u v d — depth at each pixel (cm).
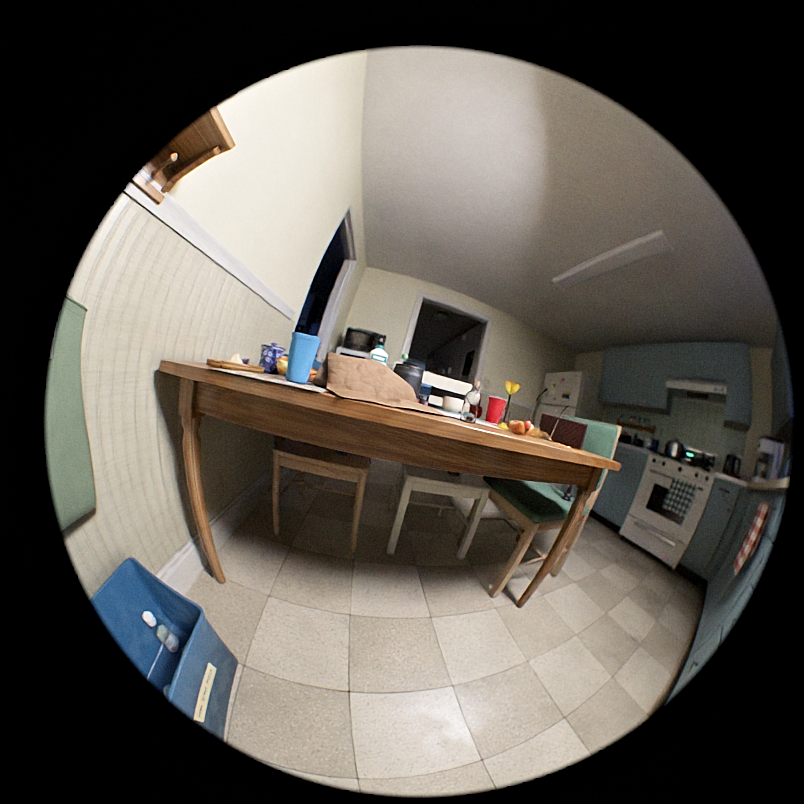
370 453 41.3
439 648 43.9
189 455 31.6
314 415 38.1
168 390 28.8
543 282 161.5
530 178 56.3
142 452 20.3
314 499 120.5
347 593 61.3
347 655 34.9
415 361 845.1
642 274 76.1
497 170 59.1
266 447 101.6
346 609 53.6
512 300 220.3
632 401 164.3
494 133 31.6
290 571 61.1
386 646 42.1
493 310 255.5
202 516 34.9
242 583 43.7
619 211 42.9
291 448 78.6
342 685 23.6
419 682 29.6
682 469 77.9
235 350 57.0
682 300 60.8
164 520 25.6
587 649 31.7
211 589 32.8
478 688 26.9
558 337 267.7
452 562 95.0
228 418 34.1
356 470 80.7
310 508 109.6
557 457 42.5
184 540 32.7
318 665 27.9
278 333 86.6
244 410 34.8
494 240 129.5
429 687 27.9
